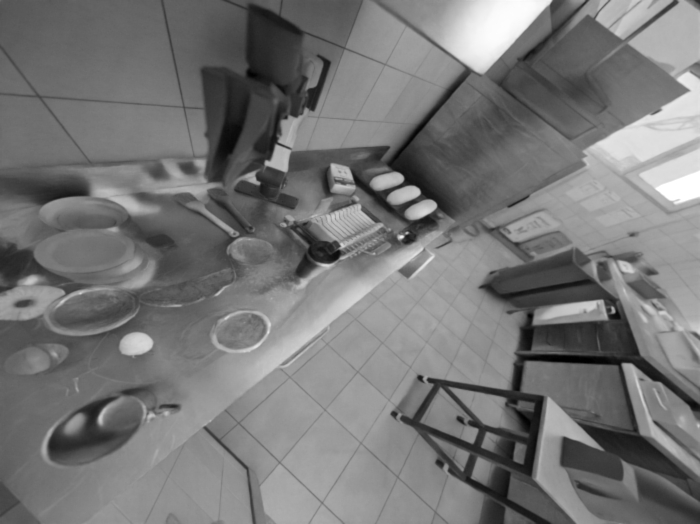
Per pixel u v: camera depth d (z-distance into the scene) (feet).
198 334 1.402
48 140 1.216
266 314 1.654
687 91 3.349
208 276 1.585
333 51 1.713
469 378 5.505
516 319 7.911
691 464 3.513
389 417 4.163
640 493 2.009
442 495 3.827
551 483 2.204
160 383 1.206
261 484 2.973
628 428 3.772
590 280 5.960
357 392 4.163
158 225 1.672
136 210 1.663
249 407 3.360
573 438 2.671
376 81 2.289
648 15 5.946
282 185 2.051
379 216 3.034
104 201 1.497
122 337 1.242
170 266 1.551
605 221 9.031
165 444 1.095
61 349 1.054
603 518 2.168
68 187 1.415
